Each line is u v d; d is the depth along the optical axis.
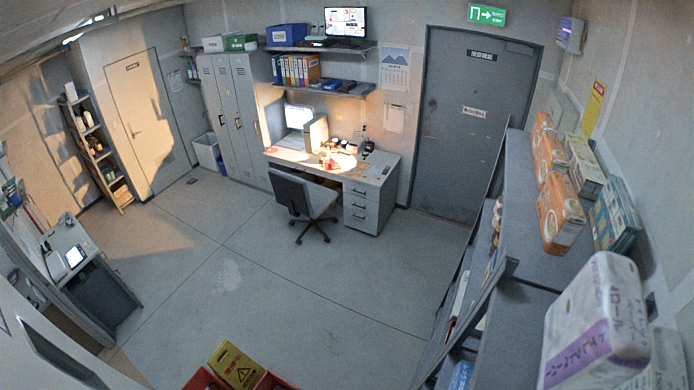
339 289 2.521
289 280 2.611
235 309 2.359
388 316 2.284
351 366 1.956
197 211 3.428
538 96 1.905
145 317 2.225
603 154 0.873
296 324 2.253
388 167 2.714
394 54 2.329
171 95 3.489
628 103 0.681
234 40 2.636
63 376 0.430
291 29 2.349
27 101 2.209
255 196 3.628
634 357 0.200
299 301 2.431
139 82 2.986
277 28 2.405
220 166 3.905
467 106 2.338
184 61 3.479
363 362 1.977
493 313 0.507
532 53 1.755
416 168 2.996
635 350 0.203
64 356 0.610
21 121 2.204
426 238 2.960
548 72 1.754
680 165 0.378
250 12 2.719
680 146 0.380
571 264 0.573
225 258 2.827
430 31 2.109
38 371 0.322
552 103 1.466
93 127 2.722
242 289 2.530
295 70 2.639
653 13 0.441
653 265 0.428
